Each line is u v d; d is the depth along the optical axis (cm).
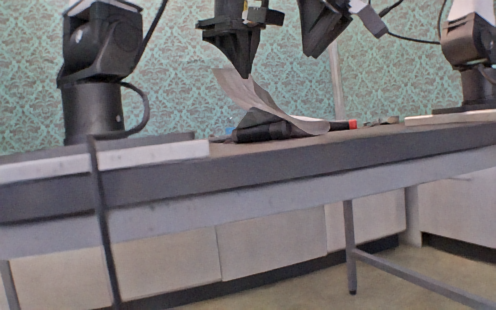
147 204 30.2
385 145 36.8
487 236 159.9
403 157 37.6
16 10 113.0
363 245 203.9
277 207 34.1
